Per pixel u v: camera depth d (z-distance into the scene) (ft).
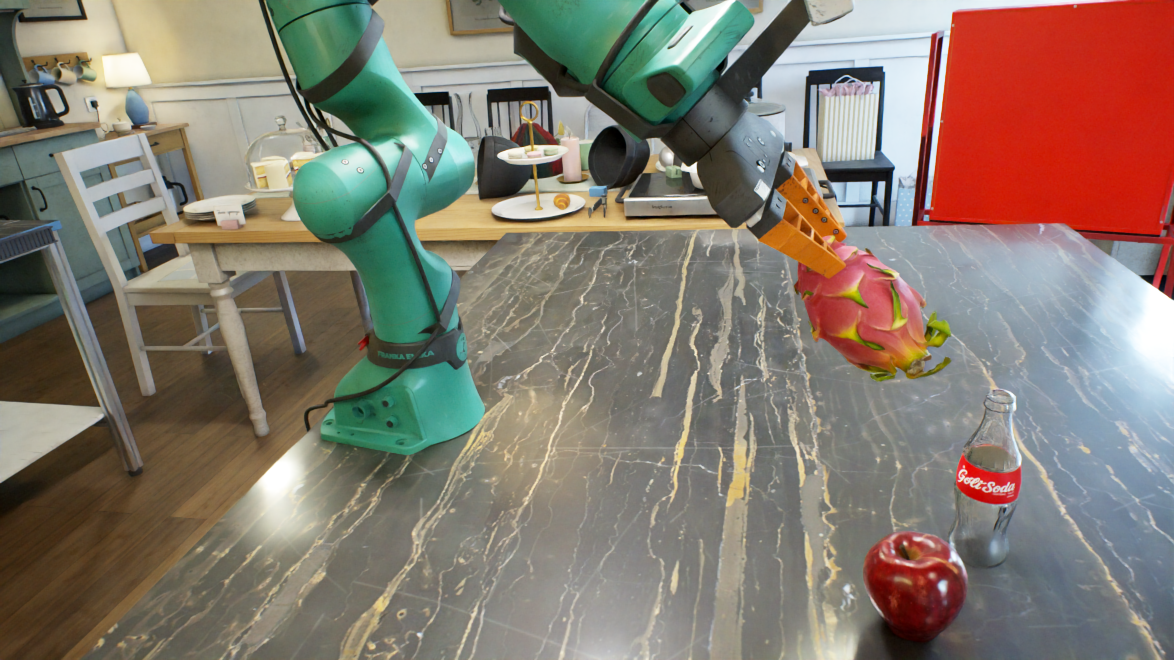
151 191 16.212
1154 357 3.384
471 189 7.991
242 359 7.922
